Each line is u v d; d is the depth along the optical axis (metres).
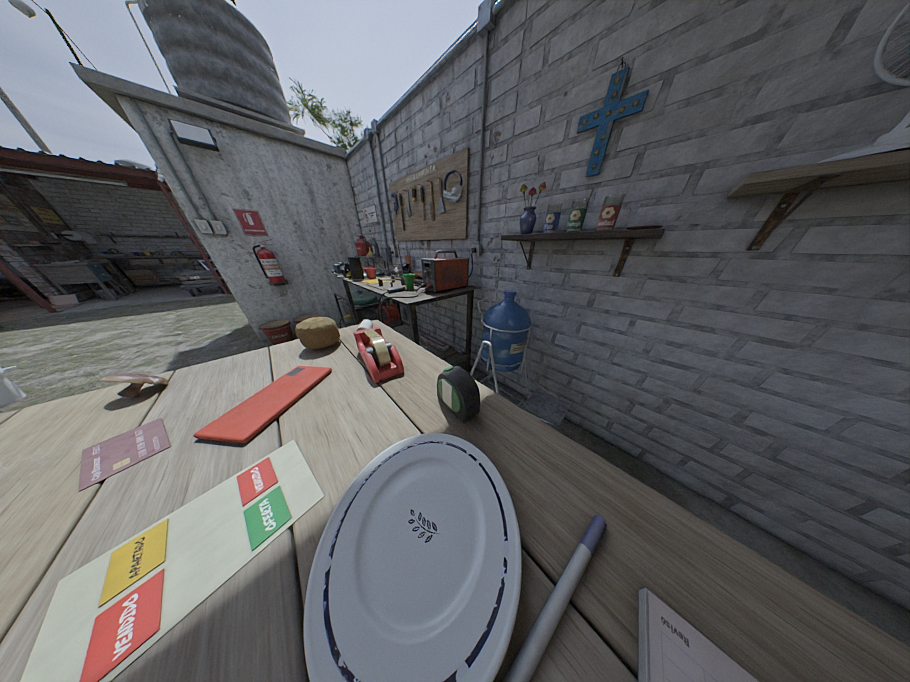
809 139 0.484
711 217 0.622
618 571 0.141
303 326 0.403
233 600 0.128
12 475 0.197
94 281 3.708
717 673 0.102
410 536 0.152
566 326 1.072
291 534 0.161
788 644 0.116
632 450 1.041
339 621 0.114
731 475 0.793
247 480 0.192
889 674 0.108
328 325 0.426
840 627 0.121
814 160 0.487
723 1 0.501
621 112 0.670
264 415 0.257
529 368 1.353
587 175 0.790
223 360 0.396
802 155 0.495
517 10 0.785
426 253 1.749
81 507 0.174
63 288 3.538
